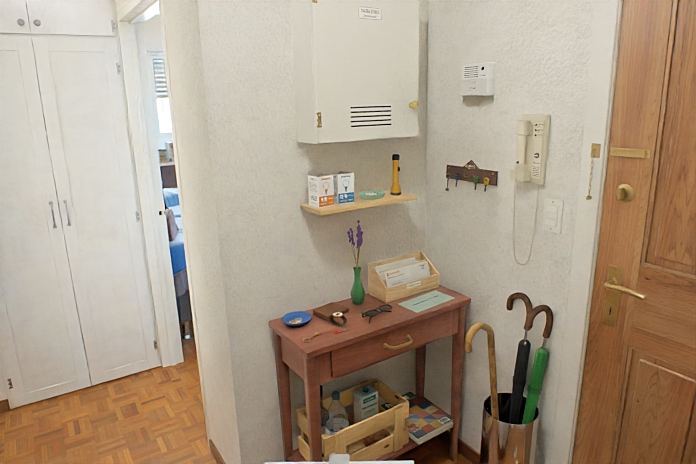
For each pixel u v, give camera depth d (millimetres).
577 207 1558
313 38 1565
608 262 1516
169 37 1795
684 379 1380
